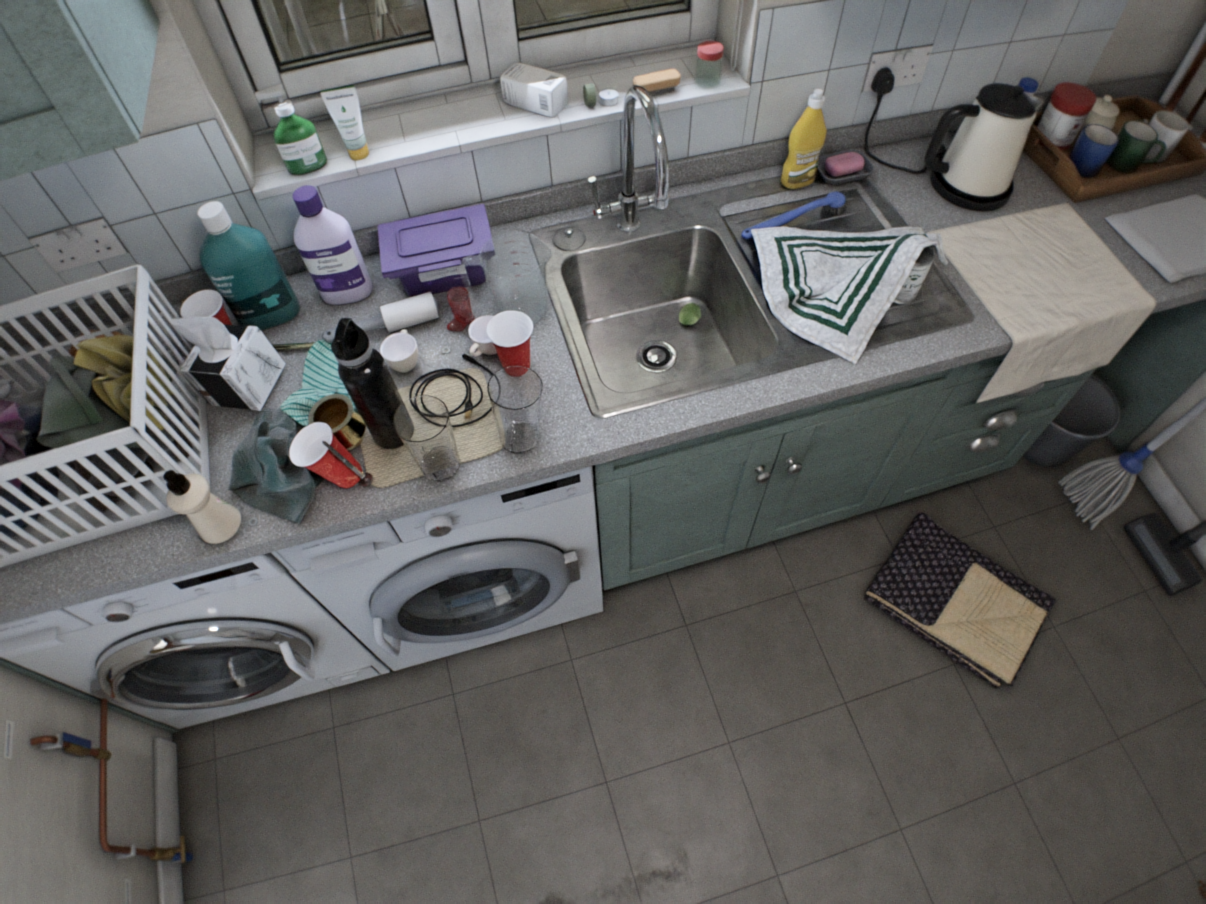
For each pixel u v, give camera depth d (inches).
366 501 47.62
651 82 55.13
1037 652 76.33
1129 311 54.71
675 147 60.27
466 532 55.48
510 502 53.29
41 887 48.77
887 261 52.61
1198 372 74.93
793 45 55.15
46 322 54.86
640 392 51.51
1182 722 71.60
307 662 63.39
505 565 57.97
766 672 76.37
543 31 56.74
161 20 40.96
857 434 62.93
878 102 61.09
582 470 52.50
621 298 64.49
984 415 67.82
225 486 48.47
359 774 71.85
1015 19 58.33
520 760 72.36
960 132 58.43
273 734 74.01
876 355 52.85
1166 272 55.95
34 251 50.14
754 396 51.20
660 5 58.30
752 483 64.13
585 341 54.08
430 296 54.27
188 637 53.84
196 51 44.54
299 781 71.52
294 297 55.48
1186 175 62.78
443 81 56.68
